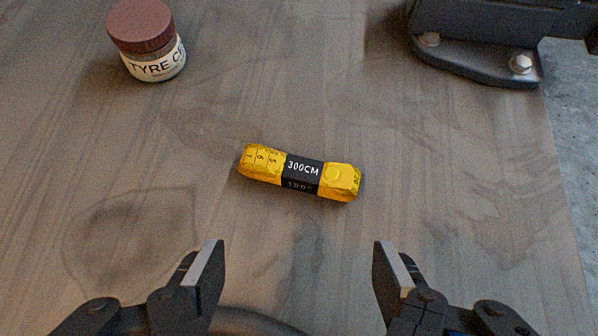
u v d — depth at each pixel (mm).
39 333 242
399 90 348
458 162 316
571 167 1363
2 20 365
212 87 340
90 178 293
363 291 264
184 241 274
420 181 306
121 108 324
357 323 254
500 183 308
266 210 288
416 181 306
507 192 305
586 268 1192
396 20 391
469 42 362
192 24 374
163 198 288
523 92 355
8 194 284
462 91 351
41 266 261
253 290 260
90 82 336
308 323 252
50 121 315
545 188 308
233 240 276
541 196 305
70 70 341
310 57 362
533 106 347
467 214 294
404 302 109
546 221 295
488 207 298
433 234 285
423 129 329
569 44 1656
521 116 341
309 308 257
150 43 296
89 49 353
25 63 342
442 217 292
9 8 373
